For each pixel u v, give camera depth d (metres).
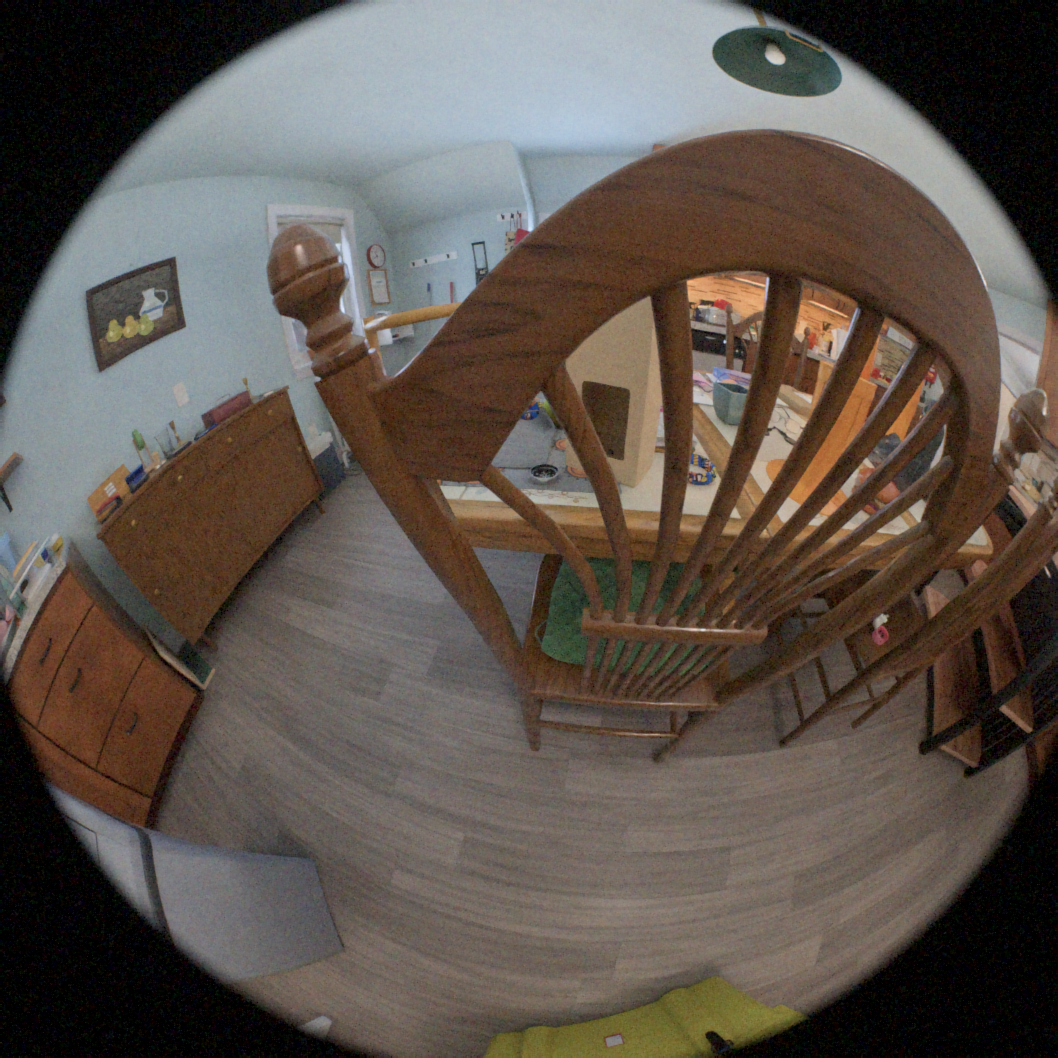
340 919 0.267
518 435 0.594
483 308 0.088
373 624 1.133
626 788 0.676
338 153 0.746
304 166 0.712
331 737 0.760
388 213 1.717
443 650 1.056
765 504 0.143
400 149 0.964
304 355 1.723
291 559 1.420
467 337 0.098
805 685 0.812
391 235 2.001
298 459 1.459
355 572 1.351
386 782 0.676
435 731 0.825
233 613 1.108
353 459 2.298
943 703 0.418
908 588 0.153
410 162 1.192
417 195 1.573
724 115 0.478
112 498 0.423
